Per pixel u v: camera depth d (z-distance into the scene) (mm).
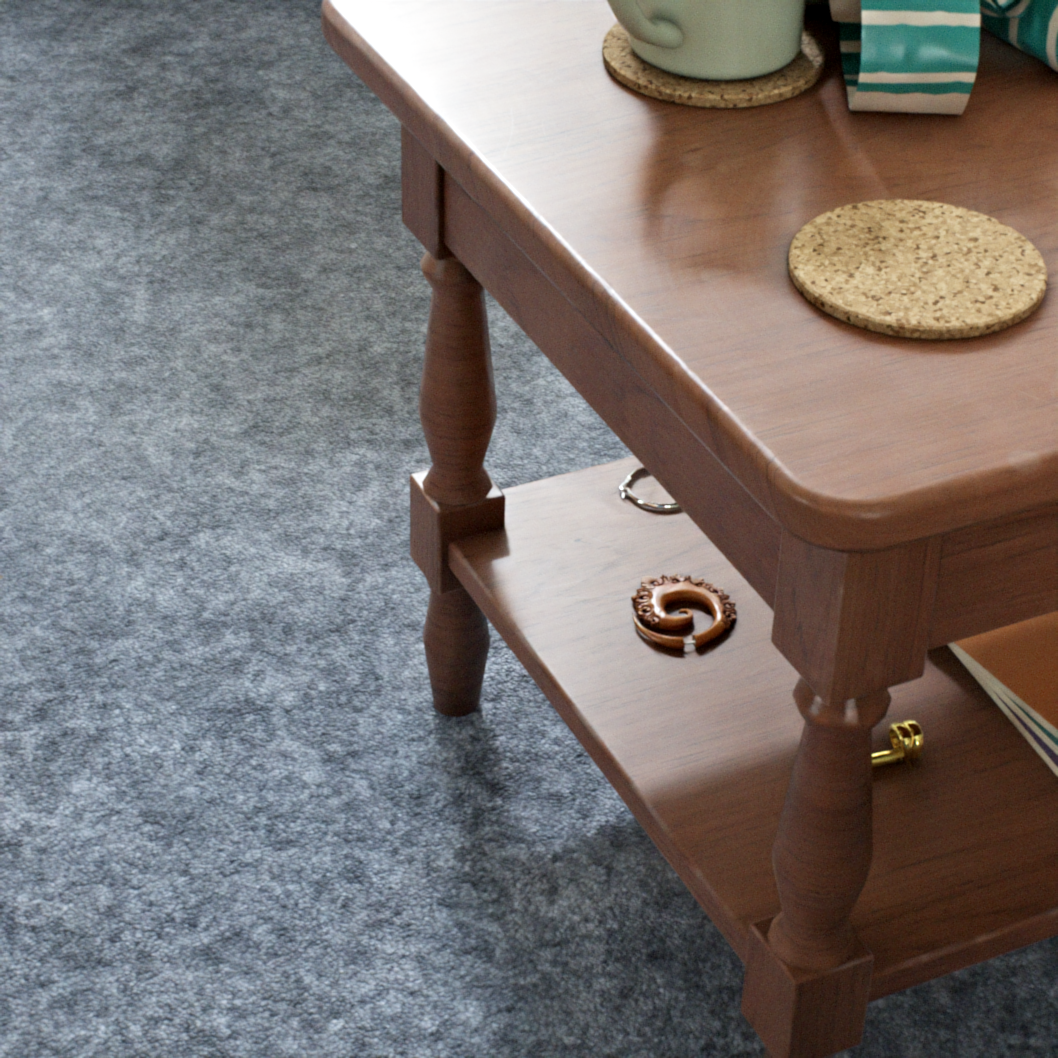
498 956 1248
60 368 1682
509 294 1142
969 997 1232
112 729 1382
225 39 2105
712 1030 1211
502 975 1238
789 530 861
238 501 1561
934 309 938
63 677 1418
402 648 1446
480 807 1337
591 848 1313
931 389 903
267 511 1553
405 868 1298
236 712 1396
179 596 1481
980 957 1092
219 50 2087
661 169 1037
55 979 1229
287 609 1473
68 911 1267
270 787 1346
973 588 947
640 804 1155
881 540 851
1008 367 917
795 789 997
